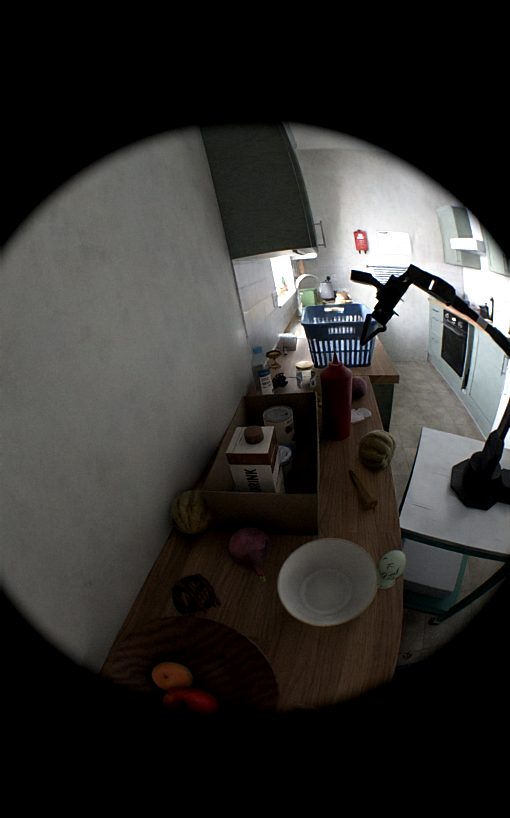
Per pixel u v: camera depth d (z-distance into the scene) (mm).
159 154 359
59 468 283
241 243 792
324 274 2760
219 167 606
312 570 380
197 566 438
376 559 377
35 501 238
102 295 342
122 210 331
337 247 2516
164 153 374
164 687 193
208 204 648
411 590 760
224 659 262
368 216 2145
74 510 299
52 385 274
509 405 402
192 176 527
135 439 439
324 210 2266
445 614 597
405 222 2015
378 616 286
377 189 1859
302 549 374
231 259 837
